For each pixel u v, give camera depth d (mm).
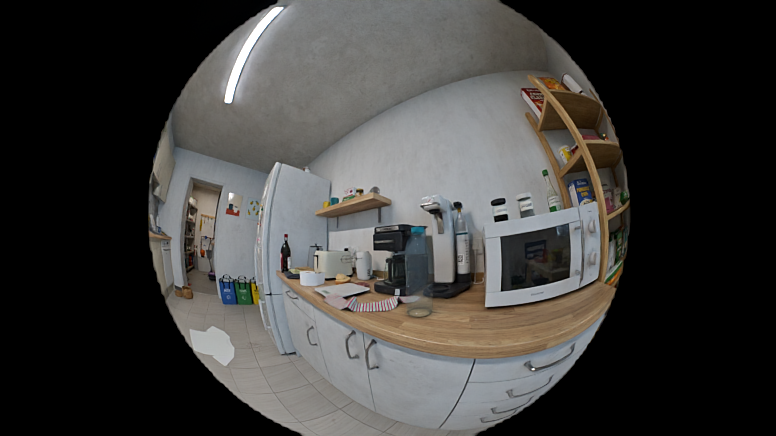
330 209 1137
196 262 1351
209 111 452
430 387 198
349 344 395
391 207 1044
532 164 533
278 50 381
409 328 293
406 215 964
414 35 484
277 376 354
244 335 626
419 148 992
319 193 1404
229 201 1538
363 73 843
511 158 616
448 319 312
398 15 307
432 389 192
